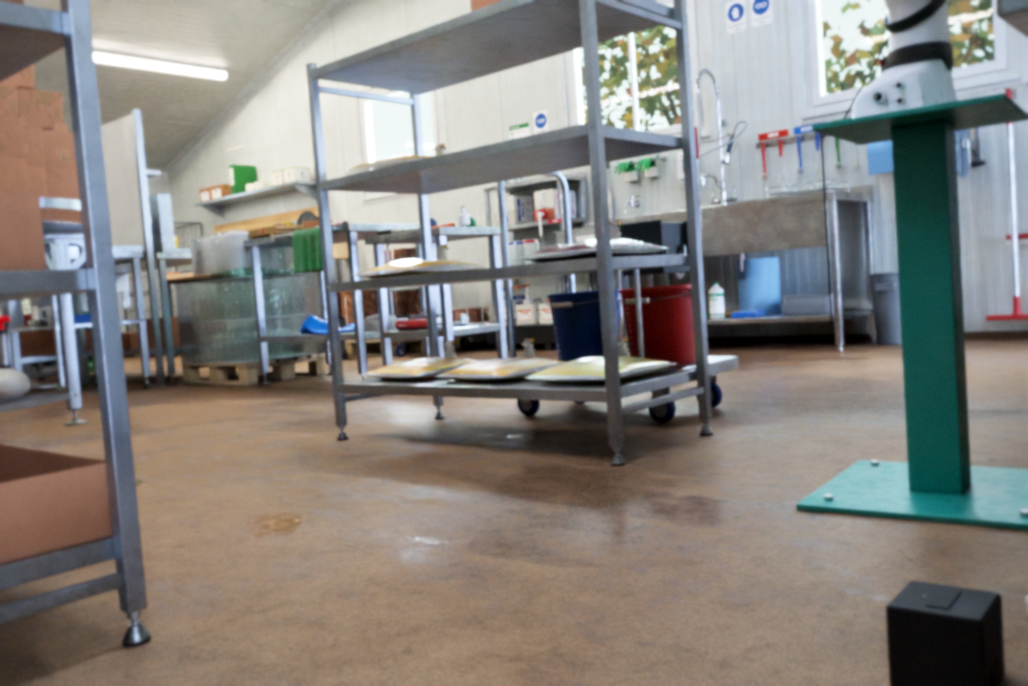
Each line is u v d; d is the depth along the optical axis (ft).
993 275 16.643
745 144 19.644
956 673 3.172
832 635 3.862
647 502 6.390
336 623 4.440
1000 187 16.438
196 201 34.863
